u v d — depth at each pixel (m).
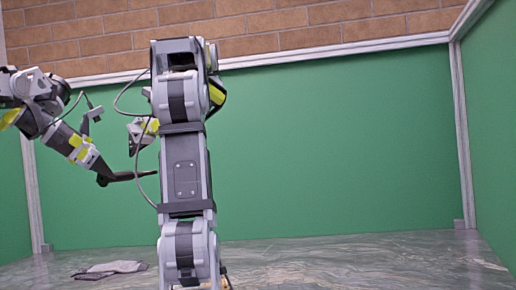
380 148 1.788
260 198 1.874
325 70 1.812
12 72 1.105
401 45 1.732
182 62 1.100
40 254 1.990
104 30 2.280
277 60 1.811
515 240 1.136
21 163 2.002
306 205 1.844
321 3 2.086
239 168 1.883
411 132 1.767
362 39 2.060
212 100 1.134
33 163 2.023
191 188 0.865
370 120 1.791
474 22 1.371
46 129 1.165
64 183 2.015
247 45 2.155
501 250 1.311
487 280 1.188
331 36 2.084
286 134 1.846
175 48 0.883
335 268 1.407
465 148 1.710
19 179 1.984
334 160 1.819
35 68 1.151
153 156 1.942
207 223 0.840
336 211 1.825
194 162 0.875
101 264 1.653
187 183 0.868
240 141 1.878
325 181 1.828
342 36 2.076
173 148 0.882
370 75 1.784
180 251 0.809
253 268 1.488
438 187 1.758
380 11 2.042
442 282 1.205
